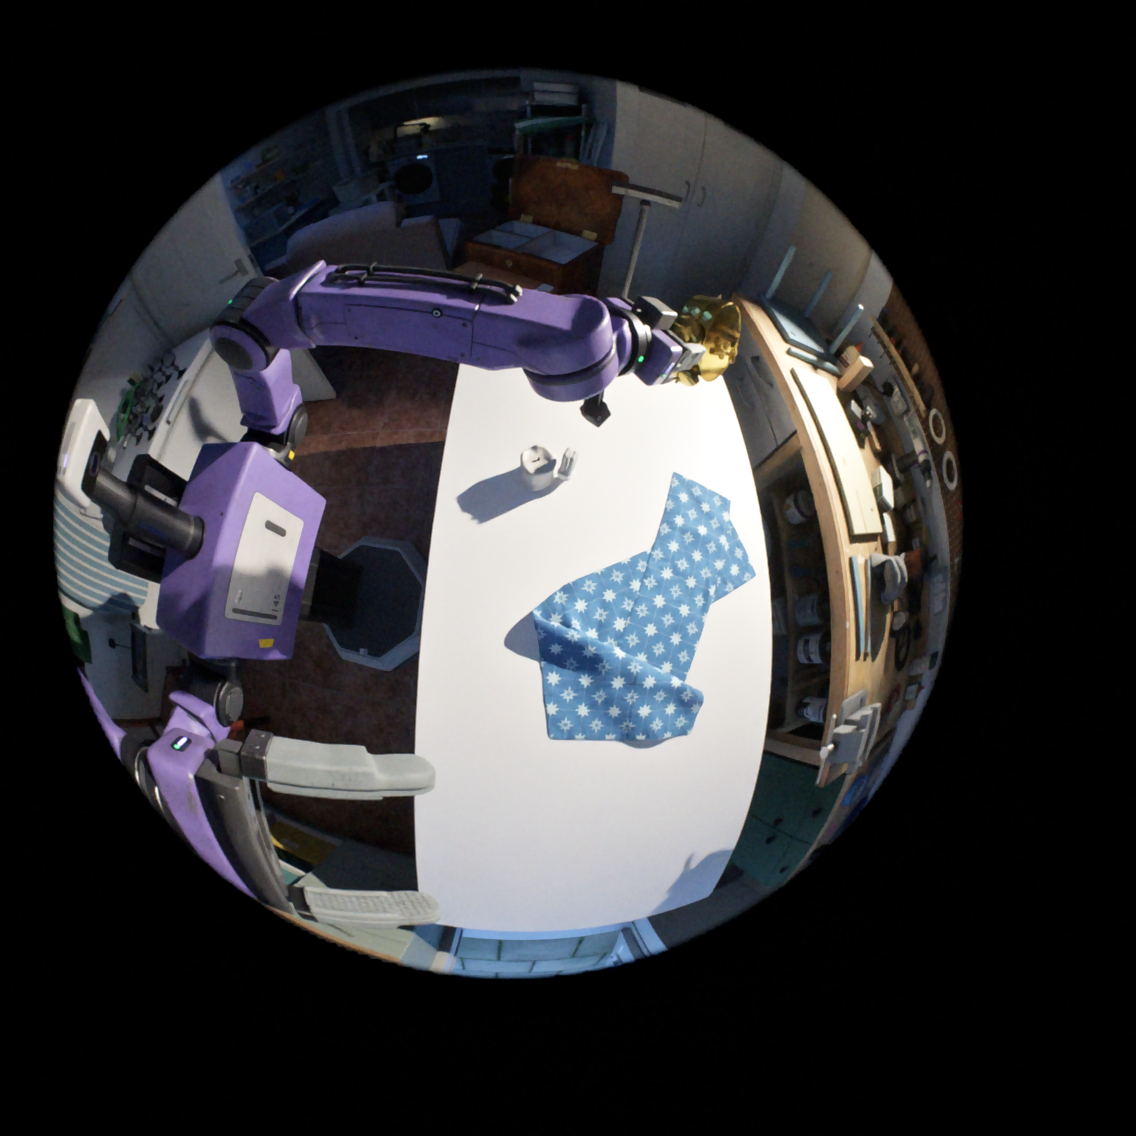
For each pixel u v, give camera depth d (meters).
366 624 1.093
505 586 0.640
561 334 0.205
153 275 0.487
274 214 1.151
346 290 0.198
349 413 1.705
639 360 0.257
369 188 1.954
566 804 0.491
